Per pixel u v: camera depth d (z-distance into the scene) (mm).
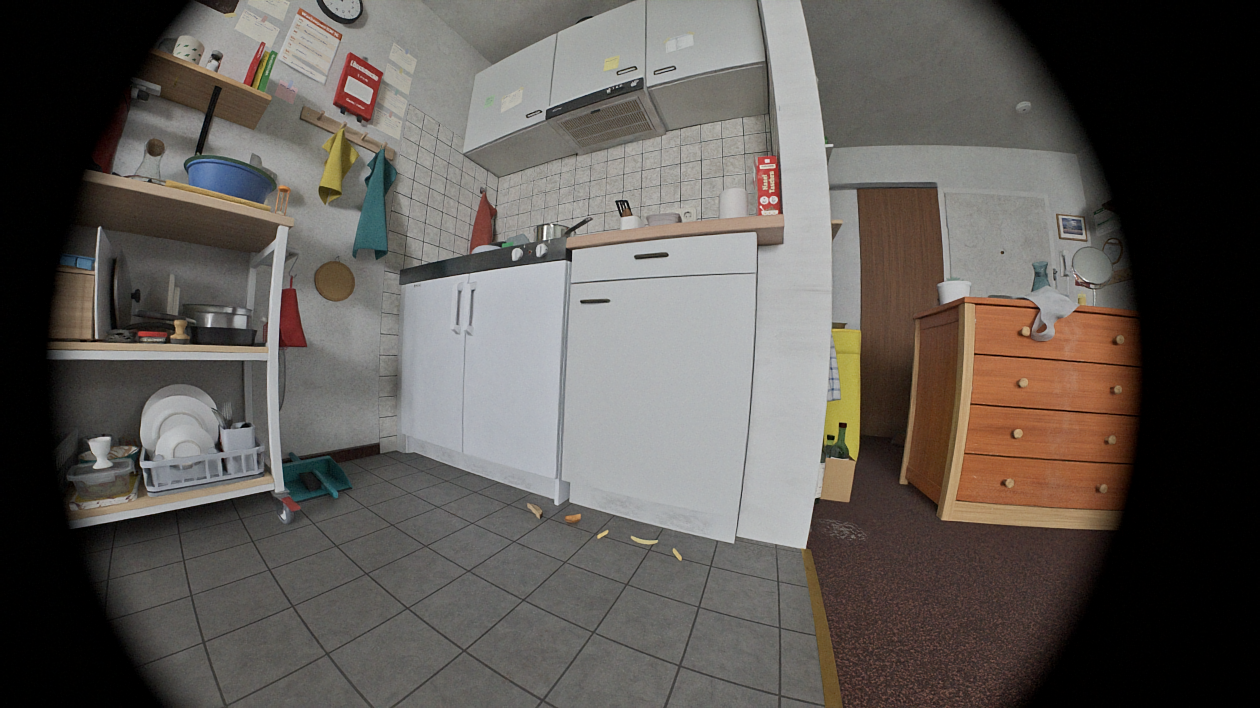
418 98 1405
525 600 614
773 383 859
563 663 464
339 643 425
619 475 960
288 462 1069
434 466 1356
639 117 1364
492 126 1597
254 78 699
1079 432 645
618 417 960
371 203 1242
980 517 817
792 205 820
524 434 1113
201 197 519
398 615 521
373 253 1345
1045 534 653
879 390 2194
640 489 929
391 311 1457
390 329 1460
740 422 802
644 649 500
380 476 1177
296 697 308
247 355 668
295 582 537
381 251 1311
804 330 819
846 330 1378
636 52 1202
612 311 965
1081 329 642
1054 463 690
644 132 1468
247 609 429
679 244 869
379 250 1313
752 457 885
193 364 781
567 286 1054
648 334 914
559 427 1062
